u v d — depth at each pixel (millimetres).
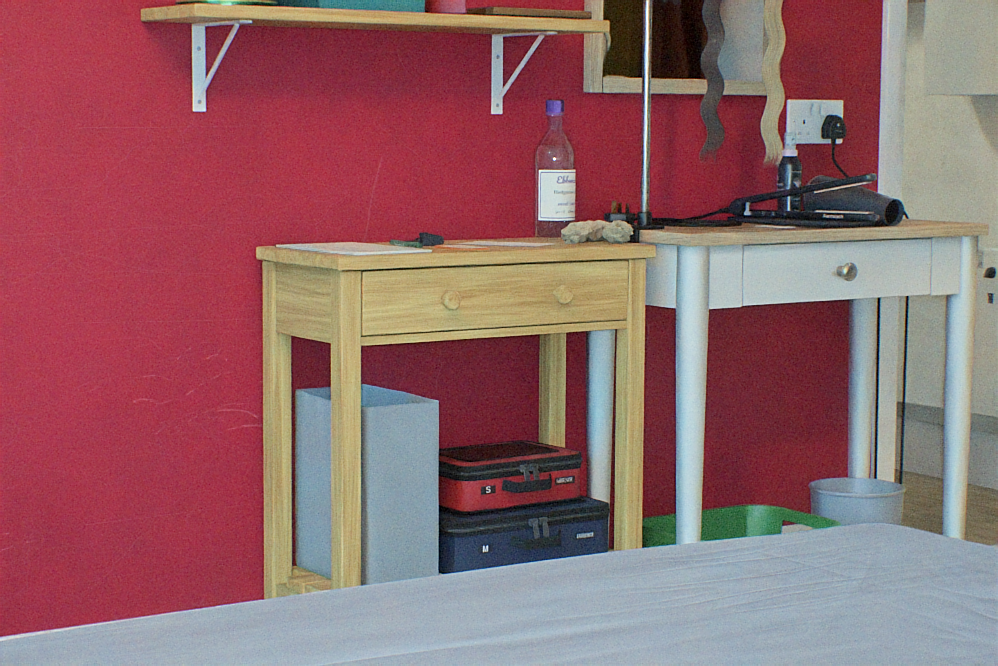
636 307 3437
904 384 4042
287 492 3352
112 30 3170
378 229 3474
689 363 3461
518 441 3612
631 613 1749
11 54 3083
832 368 4102
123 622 1680
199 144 3271
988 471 5286
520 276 3296
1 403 3124
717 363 3930
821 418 4098
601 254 3370
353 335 3130
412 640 1654
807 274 3598
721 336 3929
